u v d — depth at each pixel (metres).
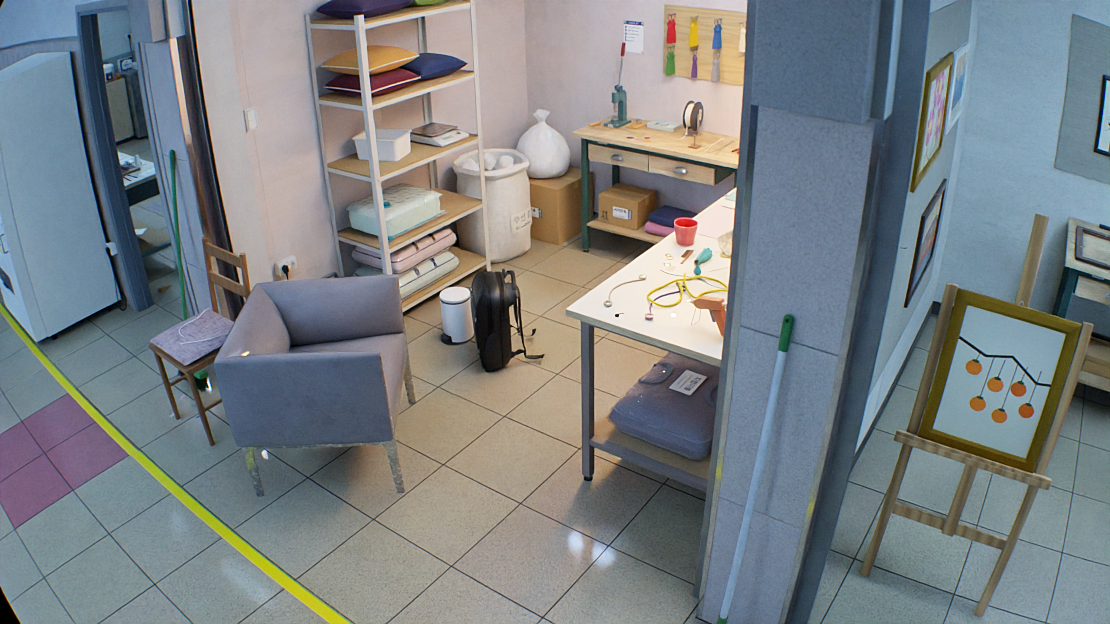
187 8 3.161
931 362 2.494
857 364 1.997
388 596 2.771
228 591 2.743
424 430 3.674
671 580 2.837
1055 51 3.483
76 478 3.256
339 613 2.687
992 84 3.791
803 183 1.795
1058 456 3.298
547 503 3.229
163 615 2.593
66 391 3.905
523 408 3.823
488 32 5.161
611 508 3.196
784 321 1.953
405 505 3.217
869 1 1.450
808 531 2.211
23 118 3.781
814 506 2.161
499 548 3.001
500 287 3.967
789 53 1.602
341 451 3.530
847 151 1.697
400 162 4.293
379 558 2.943
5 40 5.124
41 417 3.669
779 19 1.581
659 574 2.866
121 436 3.571
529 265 5.221
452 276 4.875
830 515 2.248
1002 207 4.034
